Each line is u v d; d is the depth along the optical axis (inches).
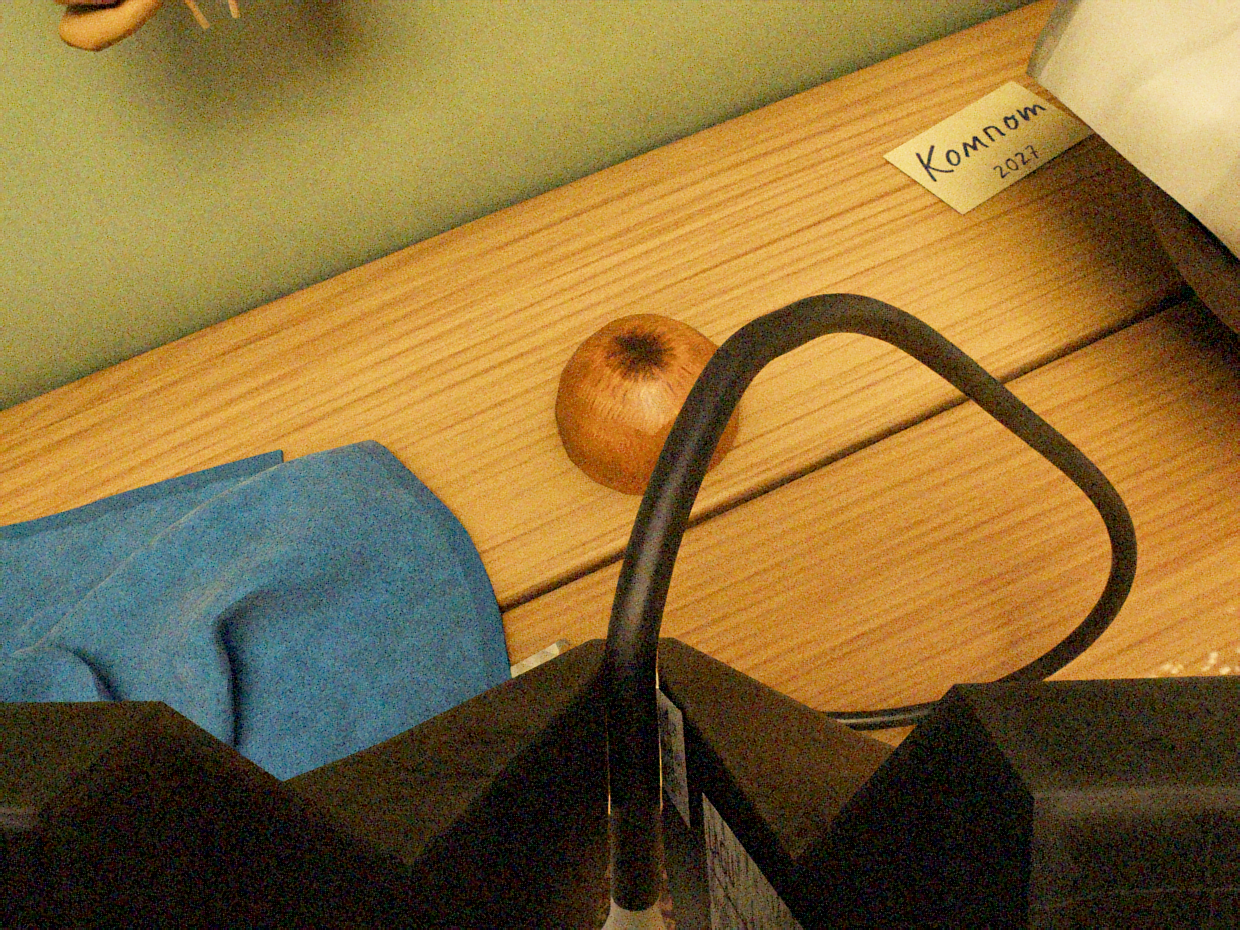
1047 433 6.65
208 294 14.04
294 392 13.38
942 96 15.16
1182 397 11.80
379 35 12.26
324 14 11.78
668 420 11.18
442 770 2.37
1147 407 11.78
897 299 13.09
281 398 13.34
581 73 13.88
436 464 12.48
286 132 12.71
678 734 2.95
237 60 11.75
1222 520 10.89
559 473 12.20
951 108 14.99
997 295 12.94
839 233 13.84
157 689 10.57
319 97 12.54
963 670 10.32
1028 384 12.14
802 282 13.43
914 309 12.97
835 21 15.03
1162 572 10.65
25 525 12.55
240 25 11.46
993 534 11.12
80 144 11.71
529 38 13.14
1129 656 10.20
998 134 14.53
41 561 12.23
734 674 3.28
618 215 14.52
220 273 13.87
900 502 11.46
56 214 12.22
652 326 11.61
